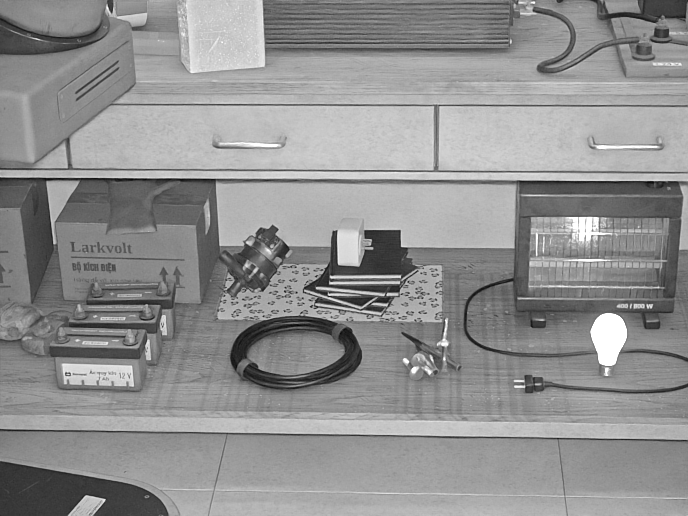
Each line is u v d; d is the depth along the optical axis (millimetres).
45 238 2989
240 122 2302
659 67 2207
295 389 2581
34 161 1637
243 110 2293
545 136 2284
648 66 2211
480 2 2300
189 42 2245
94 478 2268
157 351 2653
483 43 2320
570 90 2207
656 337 2717
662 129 2269
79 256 2841
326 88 2226
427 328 2761
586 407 2514
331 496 2649
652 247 2770
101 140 2327
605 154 2291
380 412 2511
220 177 2345
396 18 2315
